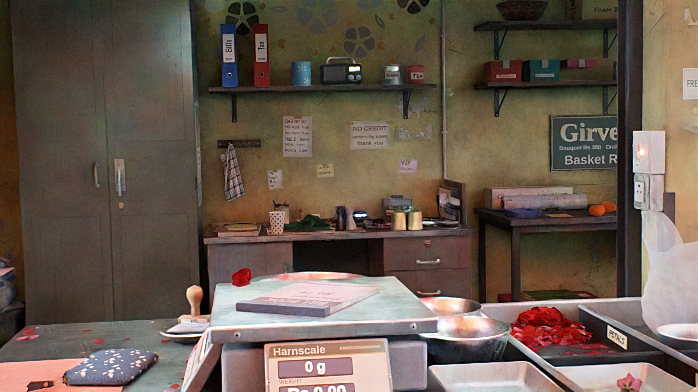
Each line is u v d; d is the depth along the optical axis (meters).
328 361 1.128
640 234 2.445
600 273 4.832
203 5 4.481
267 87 4.329
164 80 4.021
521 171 4.738
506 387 1.424
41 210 4.004
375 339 1.148
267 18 4.523
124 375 1.315
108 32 3.980
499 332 1.590
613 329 1.697
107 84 3.996
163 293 4.093
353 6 4.569
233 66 4.288
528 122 4.722
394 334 1.153
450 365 1.442
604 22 4.459
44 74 3.959
